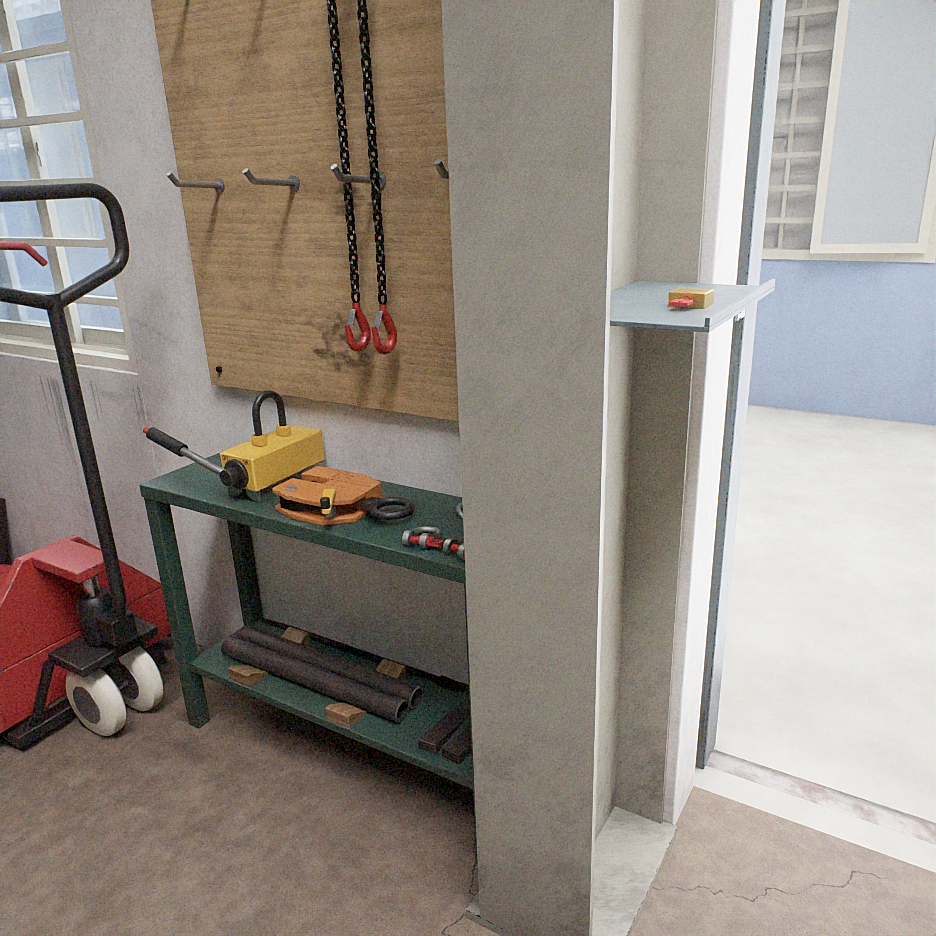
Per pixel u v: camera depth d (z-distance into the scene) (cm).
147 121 164.8
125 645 180.9
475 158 89.7
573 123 82.6
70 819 161.4
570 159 84.0
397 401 150.9
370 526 141.7
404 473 159.2
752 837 151.0
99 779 172.0
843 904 136.8
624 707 147.8
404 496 154.2
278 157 146.8
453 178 92.0
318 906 140.2
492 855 127.9
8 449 240.4
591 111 81.2
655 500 130.5
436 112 127.1
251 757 176.8
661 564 133.8
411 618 171.9
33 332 222.1
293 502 146.1
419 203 134.2
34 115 194.1
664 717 143.8
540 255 89.4
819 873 142.9
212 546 201.6
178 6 147.5
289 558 187.0
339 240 145.6
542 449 97.7
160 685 188.2
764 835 151.4
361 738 155.7
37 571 180.1
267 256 156.2
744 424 147.1
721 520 147.7
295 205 148.4
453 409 144.6
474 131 88.7
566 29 79.9
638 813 154.5
